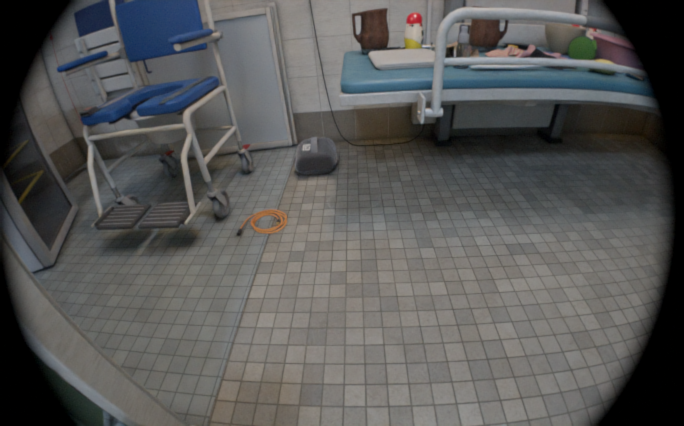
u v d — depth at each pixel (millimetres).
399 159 1605
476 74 834
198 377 715
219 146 1241
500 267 937
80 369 330
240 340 802
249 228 1206
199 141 1767
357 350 756
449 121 1624
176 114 1147
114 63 1553
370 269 979
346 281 947
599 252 938
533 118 1595
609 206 1133
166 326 846
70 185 1711
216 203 1203
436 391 653
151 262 1080
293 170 1597
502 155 1559
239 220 1257
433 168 1496
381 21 1153
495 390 636
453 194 1295
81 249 1172
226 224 1241
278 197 1381
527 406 595
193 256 1093
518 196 1245
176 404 658
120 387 396
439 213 1193
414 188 1360
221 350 776
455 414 606
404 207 1245
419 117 854
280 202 1353
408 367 707
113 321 864
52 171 1261
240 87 1611
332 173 1536
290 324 834
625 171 1347
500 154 1570
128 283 997
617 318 727
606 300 782
